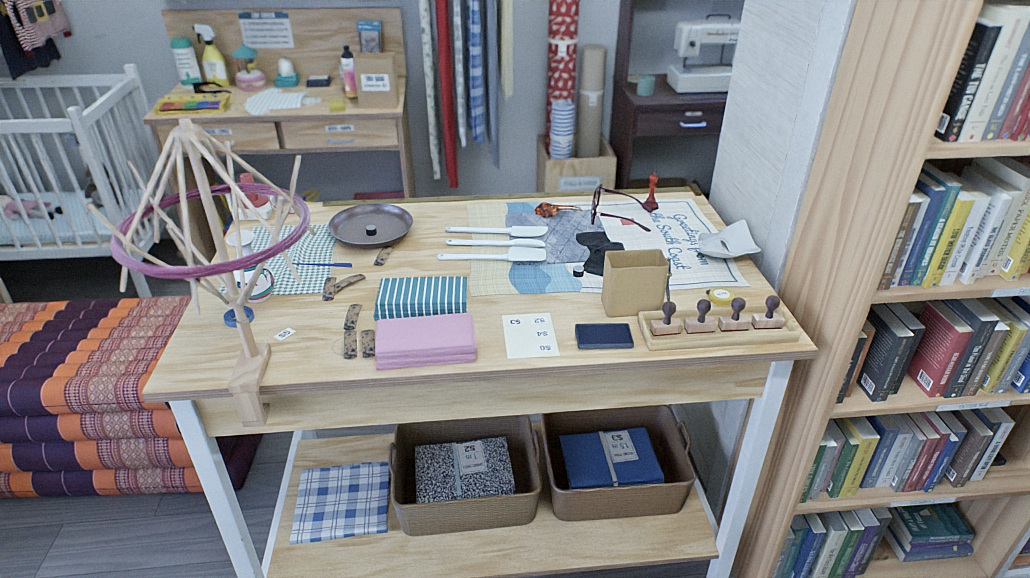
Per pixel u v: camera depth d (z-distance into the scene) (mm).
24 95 3004
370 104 2720
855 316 1243
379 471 1926
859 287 1225
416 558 1701
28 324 2124
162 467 2043
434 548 1725
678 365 1293
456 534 1760
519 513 1741
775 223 1531
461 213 1768
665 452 1966
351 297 1443
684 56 2917
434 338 1256
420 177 3423
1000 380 1409
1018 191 1168
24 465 1992
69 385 1859
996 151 1072
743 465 1537
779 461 1580
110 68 2978
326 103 2786
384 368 1243
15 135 3097
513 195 1855
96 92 2909
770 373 1375
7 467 1995
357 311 1381
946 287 1238
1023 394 1427
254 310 1400
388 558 1700
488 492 1755
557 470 1930
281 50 2980
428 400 1322
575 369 1270
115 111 2719
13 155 3146
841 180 1264
